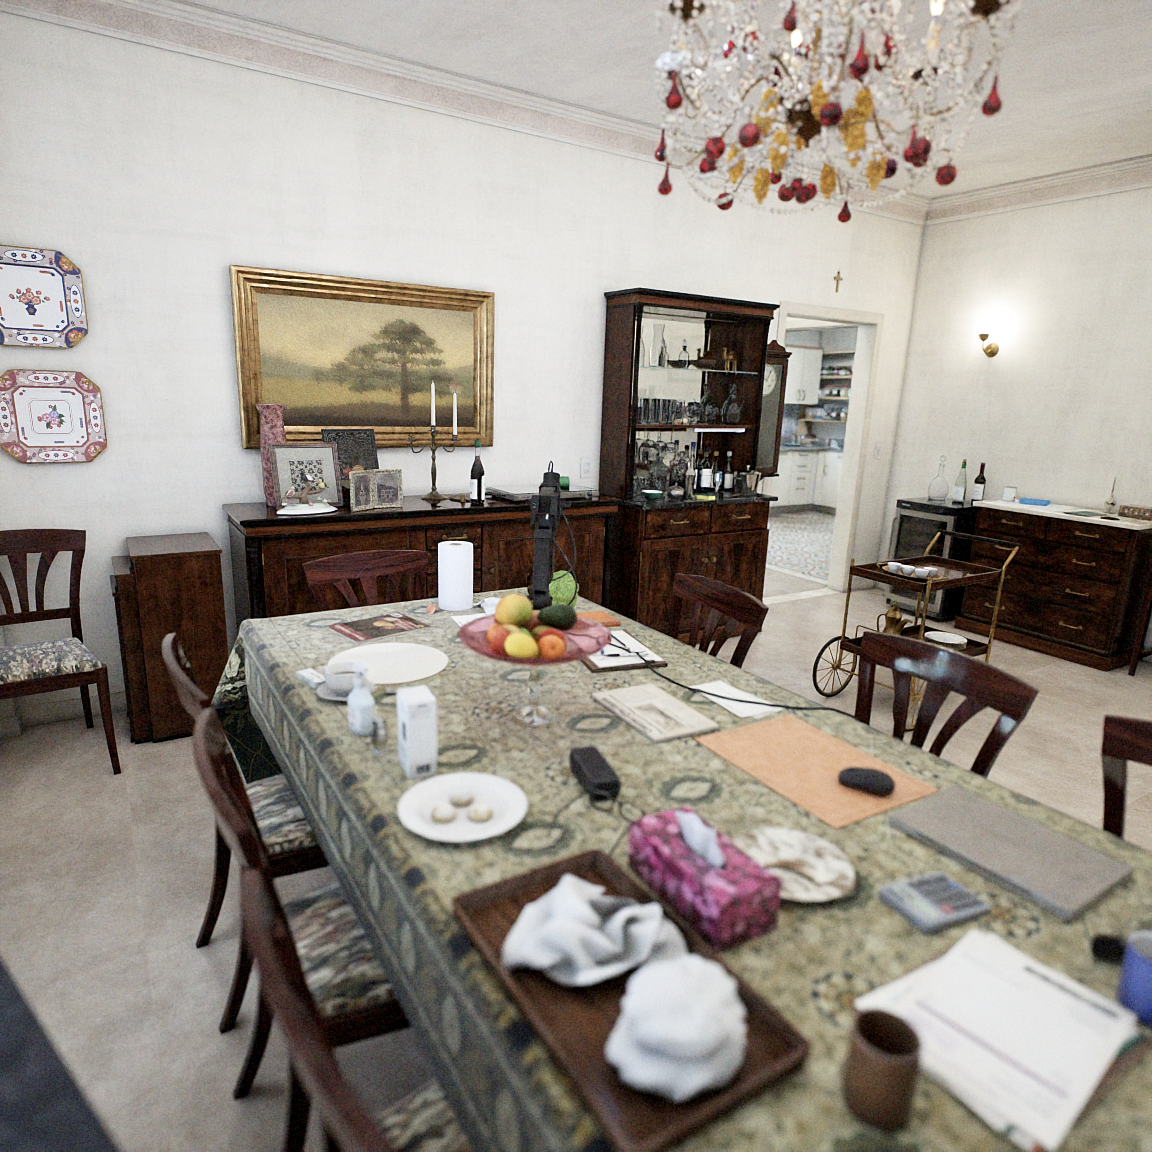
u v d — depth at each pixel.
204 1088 1.711
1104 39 3.111
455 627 2.552
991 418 5.527
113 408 3.328
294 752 1.945
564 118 4.058
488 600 2.743
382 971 1.443
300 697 1.933
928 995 1.029
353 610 2.687
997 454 5.517
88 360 3.242
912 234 5.763
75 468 3.305
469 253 4.004
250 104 3.340
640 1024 0.871
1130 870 1.306
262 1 3.043
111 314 3.248
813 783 1.596
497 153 3.962
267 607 3.415
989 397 5.524
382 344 3.852
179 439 3.490
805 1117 0.859
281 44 3.299
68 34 2.971
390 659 2.225
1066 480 5.145
